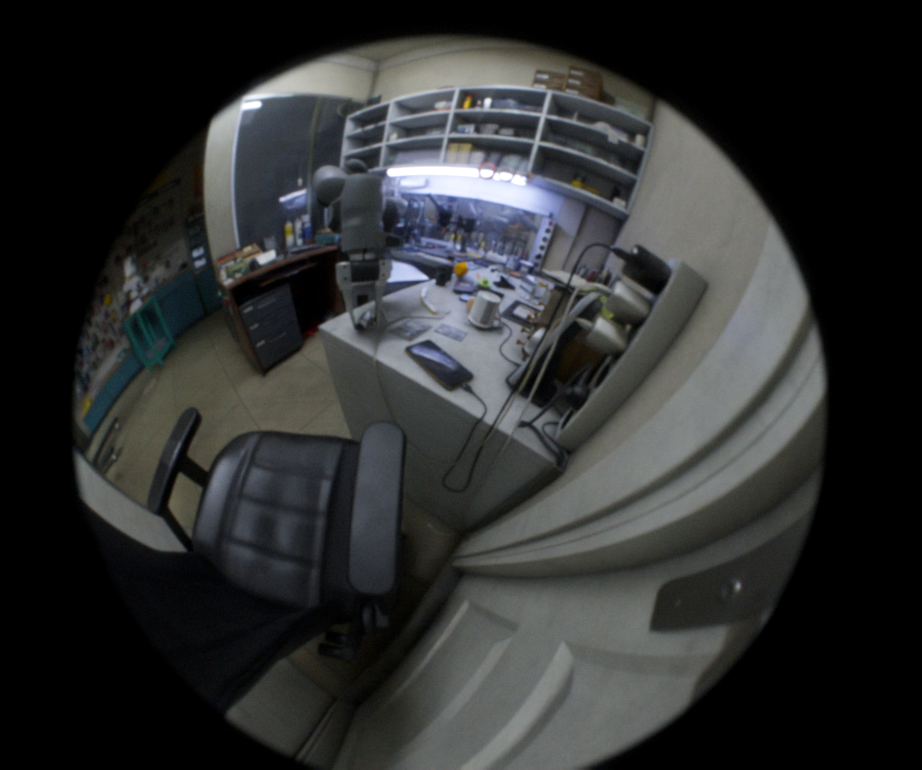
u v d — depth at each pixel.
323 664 0.410
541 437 0.354
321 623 0.226
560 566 0.203
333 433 1.116
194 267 1.143
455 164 0.763
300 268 1.064
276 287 1.025
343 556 0.359
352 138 0.756
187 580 0.128
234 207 0.565
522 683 0.112
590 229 0.847
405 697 0.219
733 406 0.054
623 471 0.152
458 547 0.810
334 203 0.280
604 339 0.213
